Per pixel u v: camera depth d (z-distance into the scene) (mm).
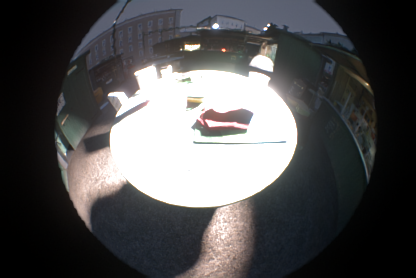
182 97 397
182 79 542
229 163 222
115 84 3369
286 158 231
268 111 378
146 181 171
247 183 189
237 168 214
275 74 2939
